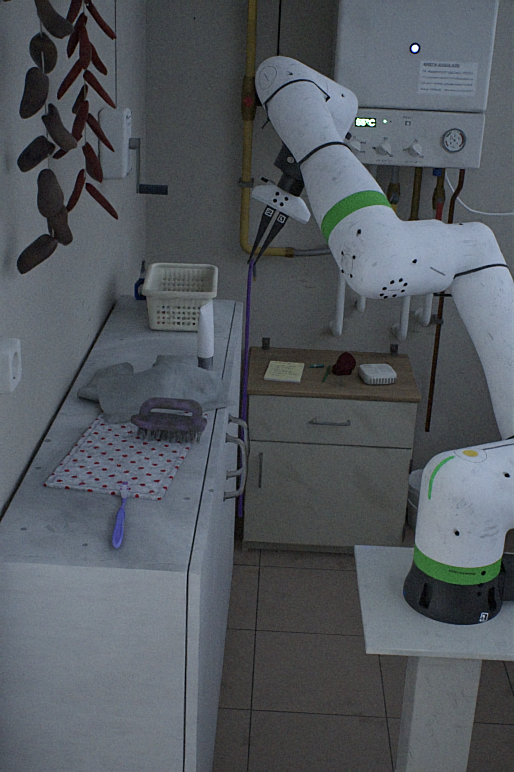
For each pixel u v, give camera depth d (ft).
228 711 8.331
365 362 10.678
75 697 5.169
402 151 9.237
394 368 10.550
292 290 10.773
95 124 6.018
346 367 10.230
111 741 5.261
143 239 10.474
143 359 7.463
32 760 5.323
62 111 6.393
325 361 10.657
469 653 5.025
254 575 10.206
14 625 5.025
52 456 5.953
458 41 8.870
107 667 5.096
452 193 10.348
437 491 5.084
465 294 5.744
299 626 9.446
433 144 9.205
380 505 10.304
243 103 9.758
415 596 5.333
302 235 10.557
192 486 5.681
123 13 8.516
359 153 9.257
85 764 5.321
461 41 8.869
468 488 5.019
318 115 6.039
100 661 5.084
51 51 4.920
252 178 10.329
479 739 8.145
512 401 5.490
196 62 9.977
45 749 5.294
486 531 5.088
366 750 7.978
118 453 5.994
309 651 9.106
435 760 5.663
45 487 5.601
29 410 5.924
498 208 10.386
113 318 8.289
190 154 10.299
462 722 5.565
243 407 7.168
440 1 8.758
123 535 5.167
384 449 10.080
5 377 4.942
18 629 5.033
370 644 5.052
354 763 7.842
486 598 5.252
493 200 10.359
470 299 5.721
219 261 10.687
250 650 9.085
